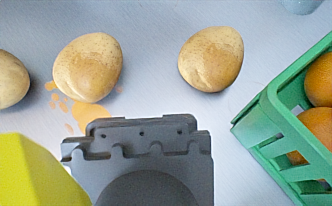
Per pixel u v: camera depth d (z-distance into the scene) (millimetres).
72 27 360
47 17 363
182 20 371
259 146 292
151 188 119
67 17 365
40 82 330
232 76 289
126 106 324
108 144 140
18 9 366
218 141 315
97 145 140
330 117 253
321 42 232
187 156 138
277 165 286
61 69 283
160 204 108
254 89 340
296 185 296
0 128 309
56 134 309
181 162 138
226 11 379
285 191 292
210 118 324
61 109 320
